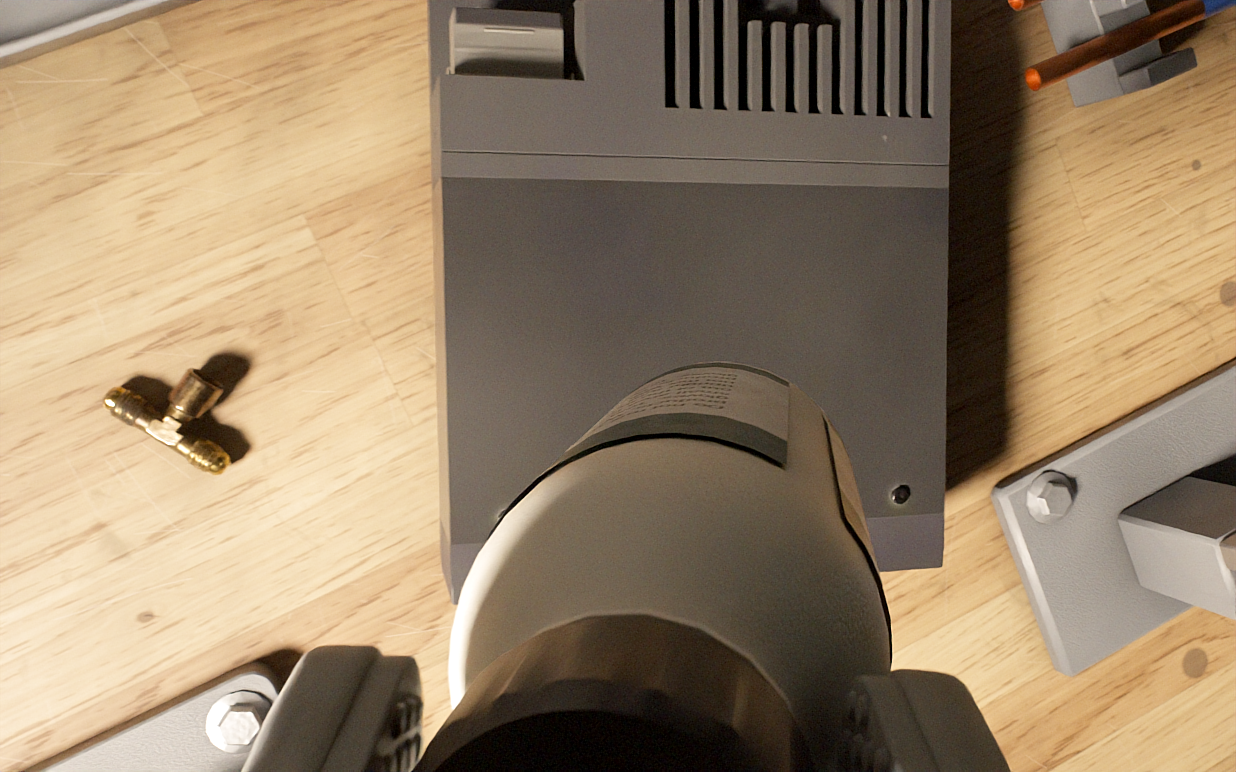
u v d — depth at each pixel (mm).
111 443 369
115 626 373
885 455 387
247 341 378
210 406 368
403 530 396
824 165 373
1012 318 455
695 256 363
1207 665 494
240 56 371
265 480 383
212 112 370
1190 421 467
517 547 121
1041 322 458
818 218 373
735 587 110
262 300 378
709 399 165
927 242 385
